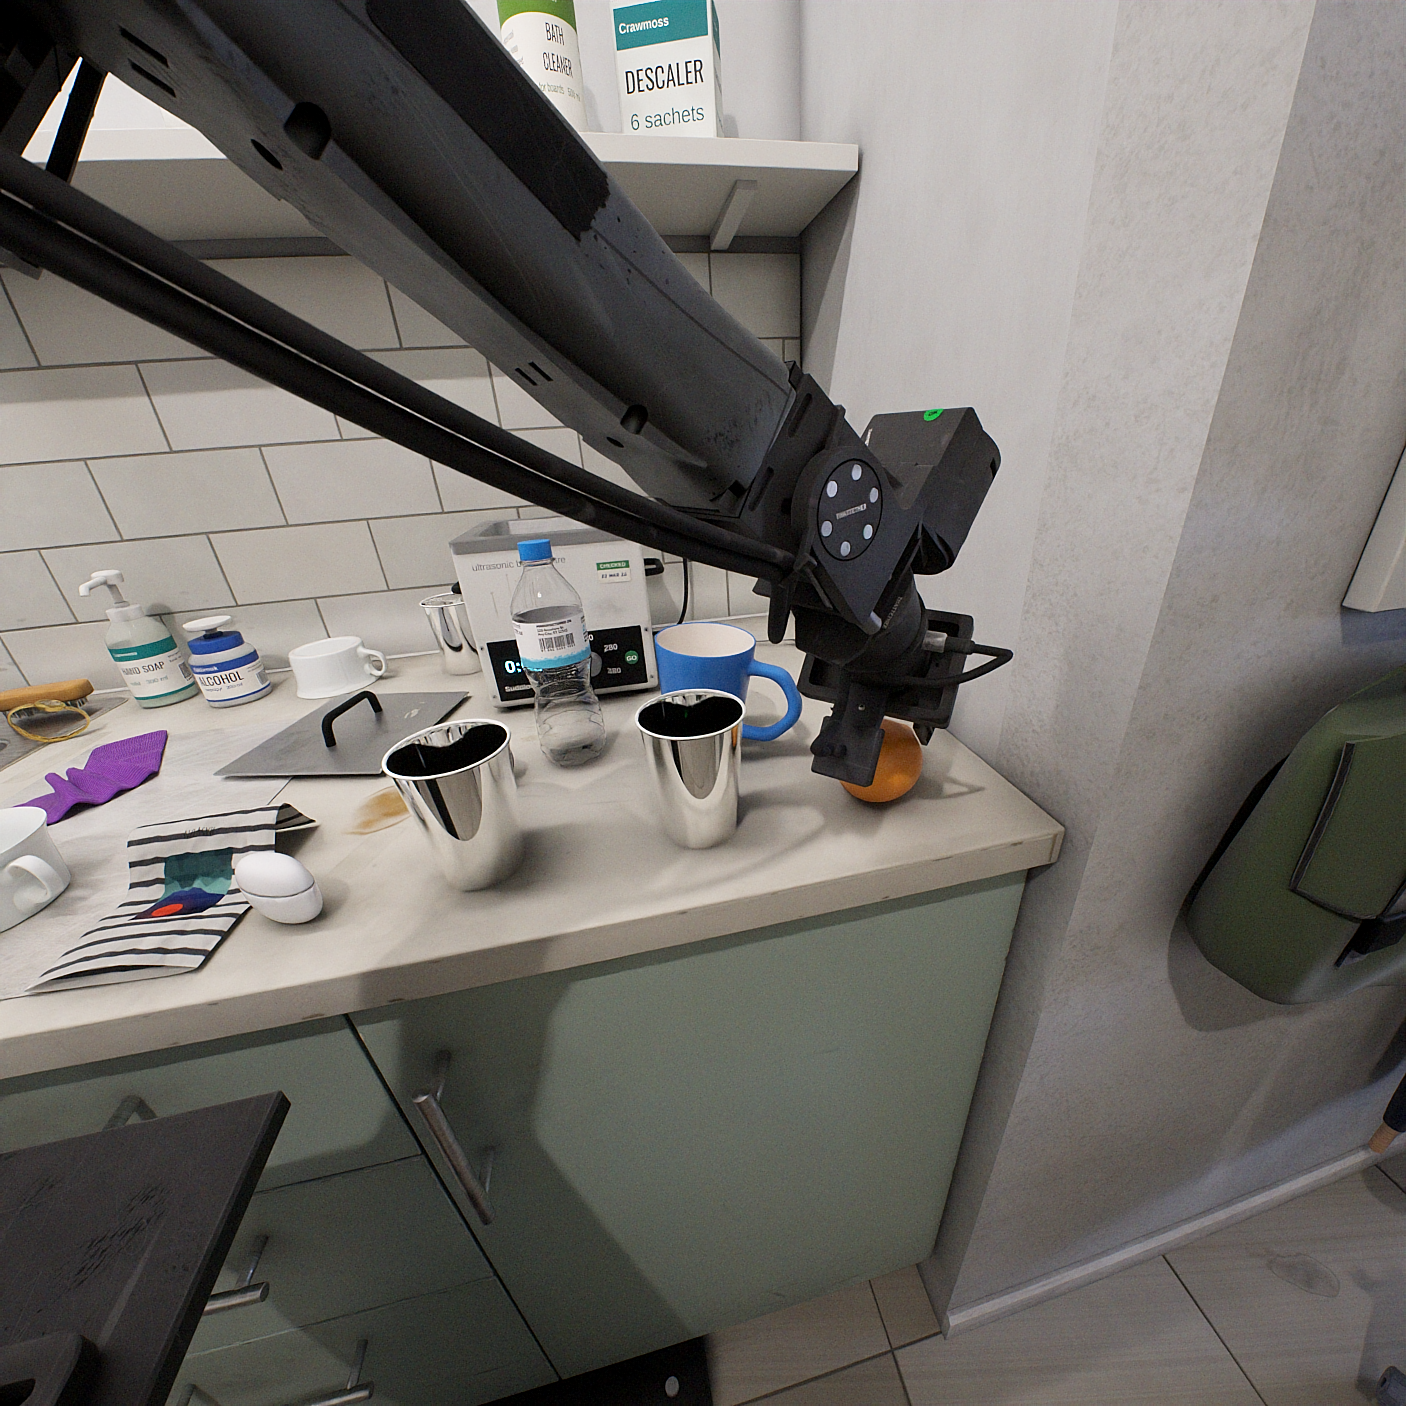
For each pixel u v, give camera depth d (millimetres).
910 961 460
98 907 372
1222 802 397
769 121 670
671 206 611
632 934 353
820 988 448
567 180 129
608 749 543
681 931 361
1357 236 245
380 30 102
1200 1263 813
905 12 446
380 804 474
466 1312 545
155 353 627
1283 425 278
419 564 785
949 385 467
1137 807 378
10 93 107
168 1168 207
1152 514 306
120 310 604
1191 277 266
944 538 266
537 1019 393
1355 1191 876
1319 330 261
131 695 744
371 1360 548
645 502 144
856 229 581
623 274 144
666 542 157
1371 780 302
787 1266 660
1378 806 307
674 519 152
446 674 753
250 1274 407
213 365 644
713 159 521
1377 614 353
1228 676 345
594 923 345
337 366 95
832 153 539
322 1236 445
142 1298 172
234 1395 523
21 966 328
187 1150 212
